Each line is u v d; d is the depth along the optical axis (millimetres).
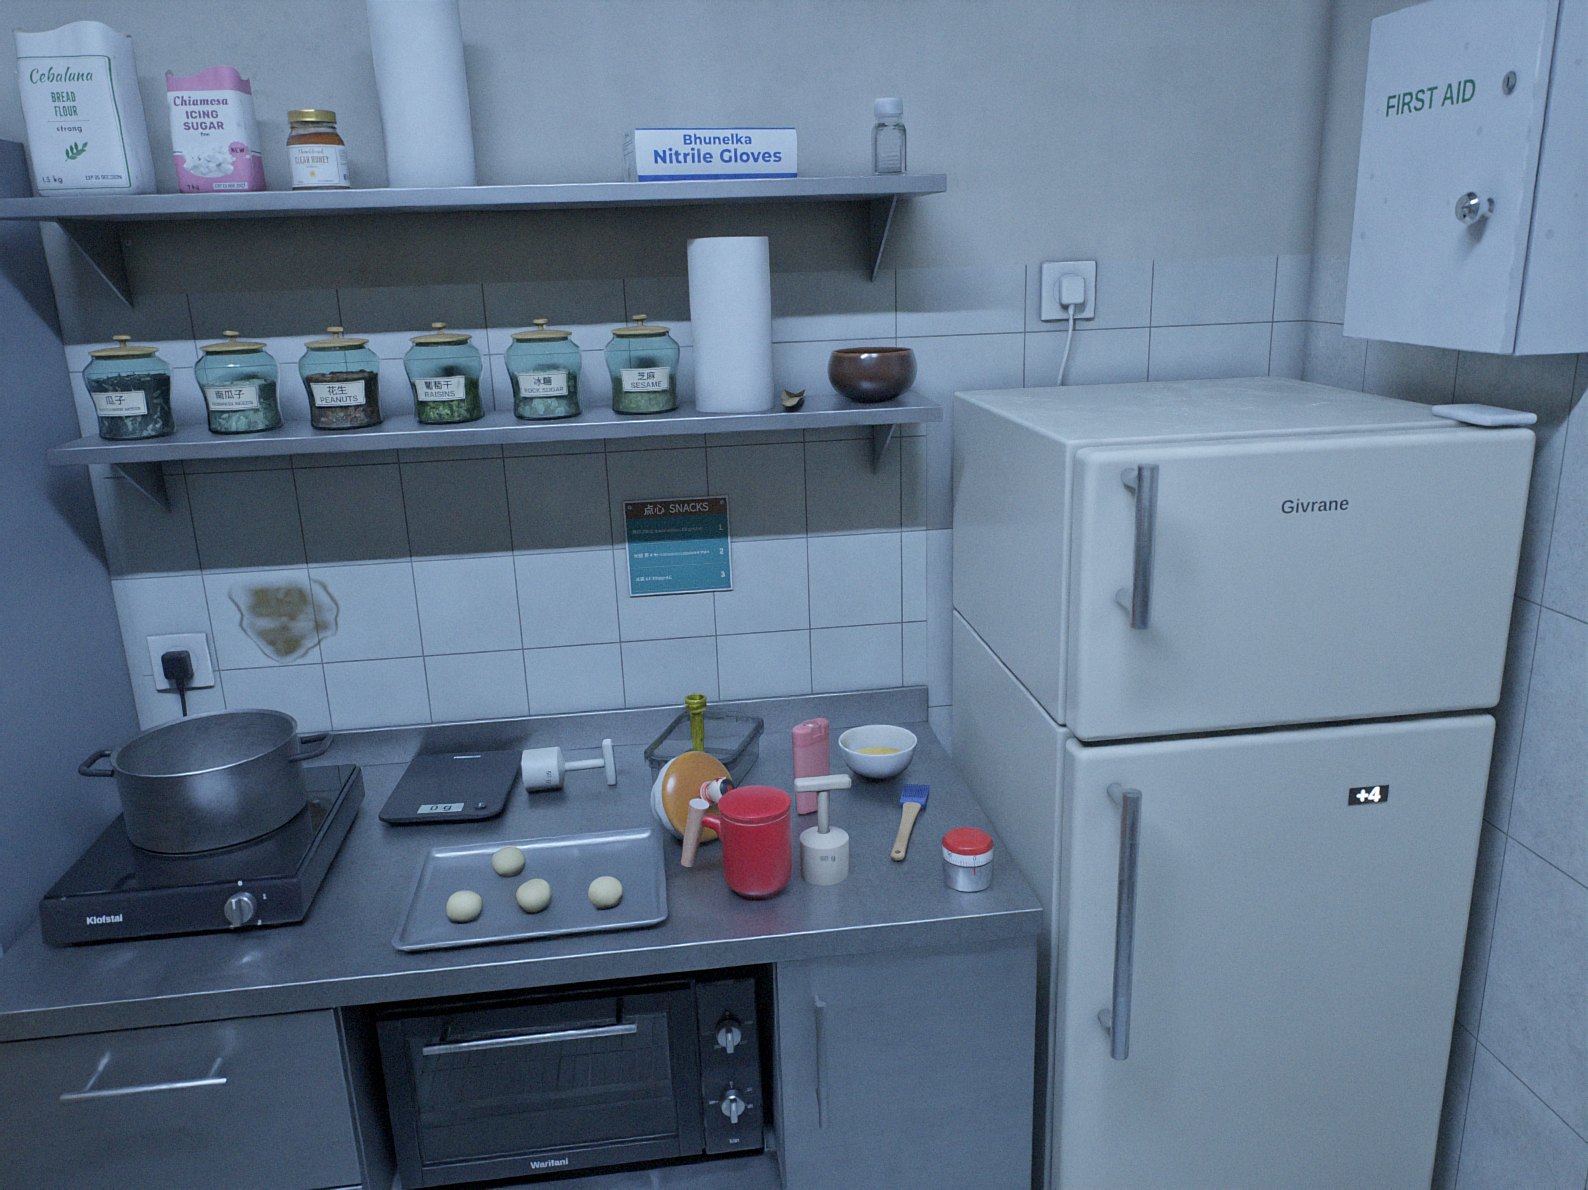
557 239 1688
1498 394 1451
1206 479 1274
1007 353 1817
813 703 1919
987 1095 1468
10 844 1427
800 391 1751
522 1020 1436
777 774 1774
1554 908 1415
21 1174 1327
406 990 1316
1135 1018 1453
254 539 1745
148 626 1760
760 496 1826
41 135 1440
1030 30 1694
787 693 1920
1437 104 1330
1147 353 1845
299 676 1809
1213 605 1315
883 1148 1470
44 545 1551
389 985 1311
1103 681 1323
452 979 1319
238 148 1477
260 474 1721
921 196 1658
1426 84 1346
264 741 1628
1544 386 1375
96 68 1423
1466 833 1442
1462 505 1321
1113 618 1304
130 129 1466
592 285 1711
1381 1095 1537
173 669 1750
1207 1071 1490
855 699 1927
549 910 1417
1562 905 1402
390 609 1799
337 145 1503
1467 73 1279
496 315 1706
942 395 1822
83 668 1633
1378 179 1445
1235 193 1795
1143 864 1395
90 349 1648
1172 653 1325
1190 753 1362
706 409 1634
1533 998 1460
